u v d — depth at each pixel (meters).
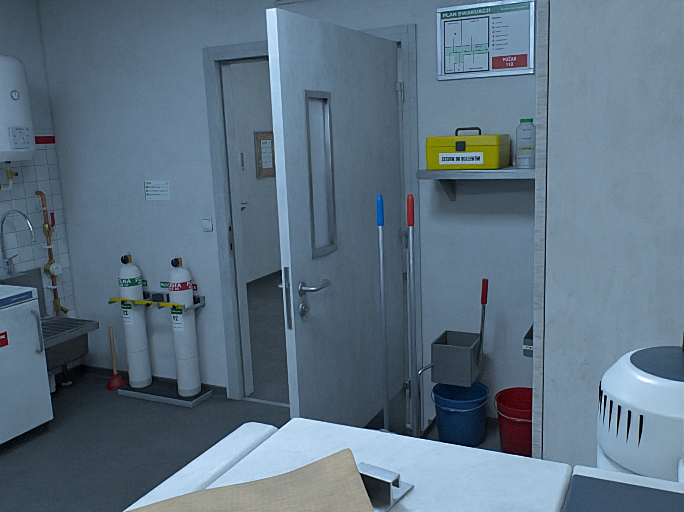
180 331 3.962
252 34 3.563
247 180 6.916
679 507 0.518
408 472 0.603
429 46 3.160
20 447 3.552
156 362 4.322
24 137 3.650
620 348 1.112
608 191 1.074
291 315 2.412
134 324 4.136
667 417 0.848
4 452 3.501
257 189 7.094
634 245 1.072
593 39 1.042
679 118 1.011
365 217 2.953
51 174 4.333
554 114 1.088
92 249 4.383
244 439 0.708
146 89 3.942
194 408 3.969
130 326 4.135
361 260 2.934
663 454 0.855
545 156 1.108
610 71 1.040
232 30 3.612
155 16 3.816
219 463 0.659
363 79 2.868
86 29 4.056
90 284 4.452
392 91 3.177
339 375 2.781
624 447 0.897
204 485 0.623
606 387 0.941
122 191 4.174
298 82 2.365
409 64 3.206
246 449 0.689
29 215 4.196
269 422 3.734
